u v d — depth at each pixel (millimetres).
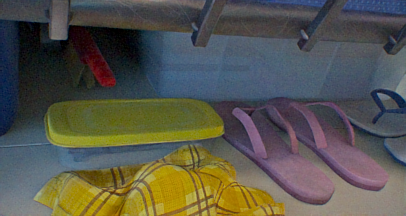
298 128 618
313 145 579
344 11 292
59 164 450
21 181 415
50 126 433
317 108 736
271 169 495
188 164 473
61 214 343
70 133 426
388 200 504
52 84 631
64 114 461
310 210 456
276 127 634
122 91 654
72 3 210
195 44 244
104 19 221
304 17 273
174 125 485
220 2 221
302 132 605
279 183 485
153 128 469
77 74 631
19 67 668
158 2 230
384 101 835
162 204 350
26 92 592
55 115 454
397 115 738
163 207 350
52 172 436
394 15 313
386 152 623
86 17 217
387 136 663
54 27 205
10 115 489
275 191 476
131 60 792
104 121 463
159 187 356
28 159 450
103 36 899
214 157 443
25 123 516
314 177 493
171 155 481
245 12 254
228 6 249
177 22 238
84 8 213
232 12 249
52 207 383
